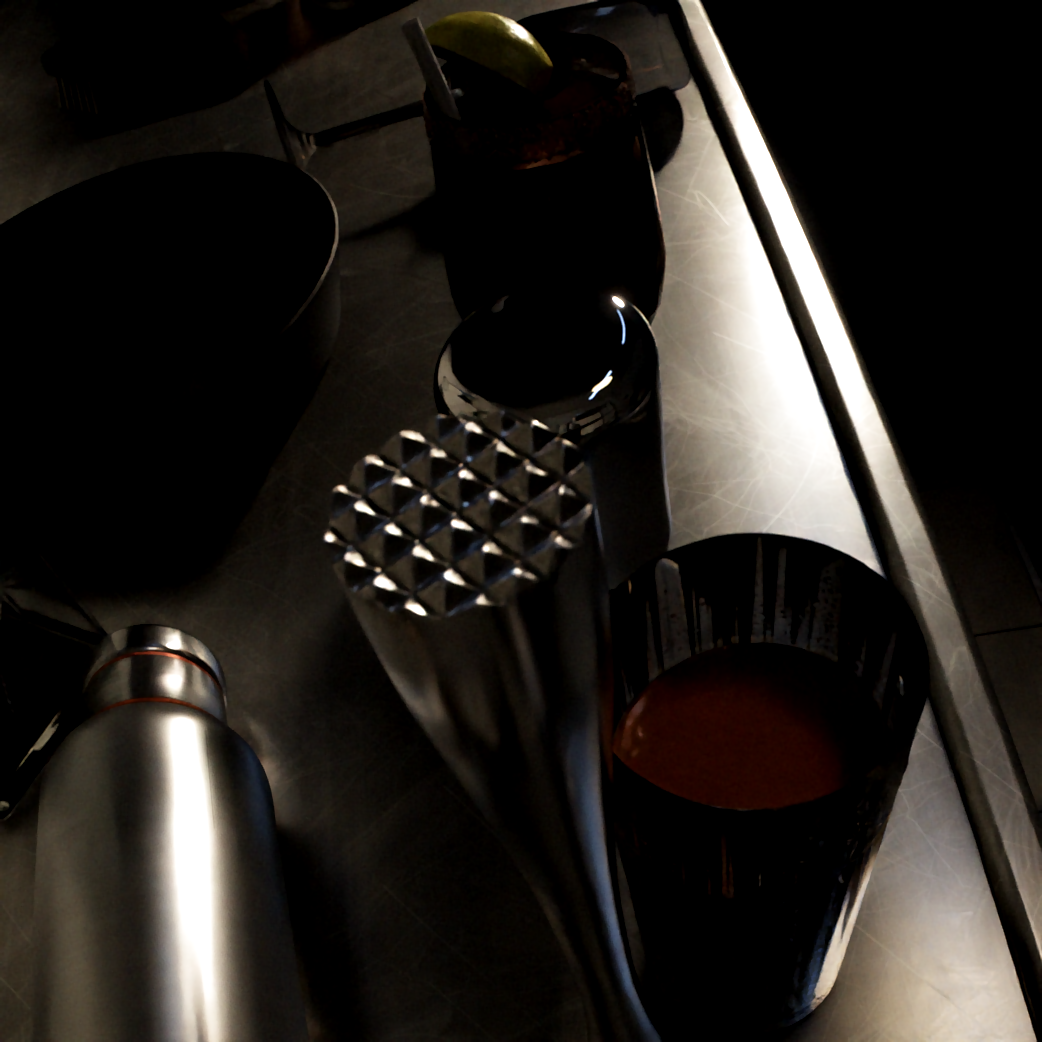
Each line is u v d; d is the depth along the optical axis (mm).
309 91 567
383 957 331
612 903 176
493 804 132
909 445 1562
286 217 473
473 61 323
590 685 113
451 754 121
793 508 386
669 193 478
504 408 302
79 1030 231
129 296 489
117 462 393
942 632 347
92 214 483
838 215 1819
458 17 323
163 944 245
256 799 303
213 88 627
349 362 451
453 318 455
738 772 222
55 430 452
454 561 97
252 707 377
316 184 440
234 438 418
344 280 478
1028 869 309
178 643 336
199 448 409
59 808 277
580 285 315
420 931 333
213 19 661
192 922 252
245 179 470
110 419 449
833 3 2182
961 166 1855
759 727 225
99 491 408
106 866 257
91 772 278
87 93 624
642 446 324
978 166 1850
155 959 242
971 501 1504
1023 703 1357
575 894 163
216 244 498
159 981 238
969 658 341
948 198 1814
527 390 302
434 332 452
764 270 446
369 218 498
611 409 302
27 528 434
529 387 302
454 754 120
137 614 403
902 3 2158
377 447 425
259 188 470
